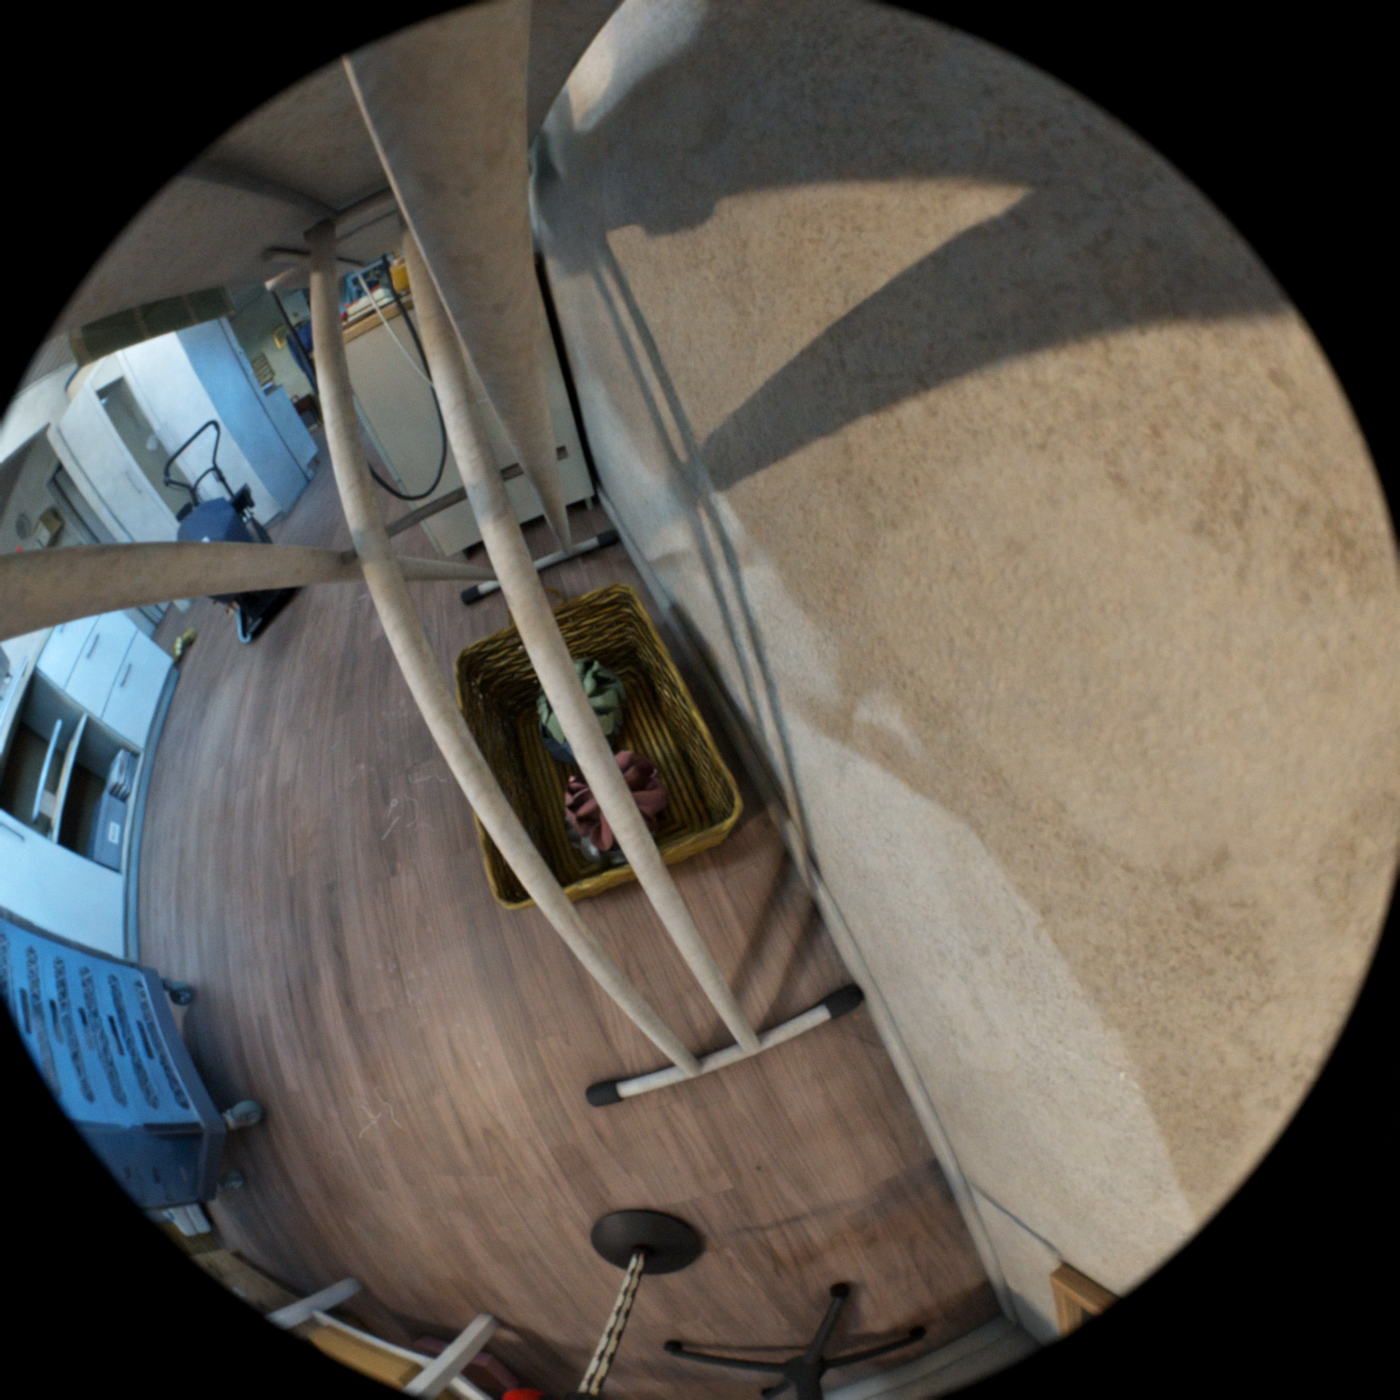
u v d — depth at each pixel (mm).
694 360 273
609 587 671
